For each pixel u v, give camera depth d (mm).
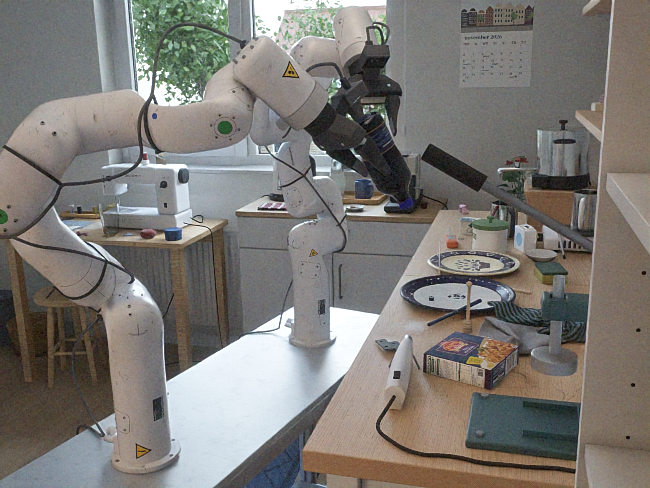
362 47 1209
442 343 1280
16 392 3224
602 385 761
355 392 1177
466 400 1140
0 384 3312
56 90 3580
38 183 957
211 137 955
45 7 3481
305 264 1709
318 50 1287
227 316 3458
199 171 3432
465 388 1183
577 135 2222
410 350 1250
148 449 1223
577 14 2832
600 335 748
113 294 1171
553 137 2240
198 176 3479
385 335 1426
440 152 945
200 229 3152
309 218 2858
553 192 2241
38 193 967
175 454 1255
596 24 2822
